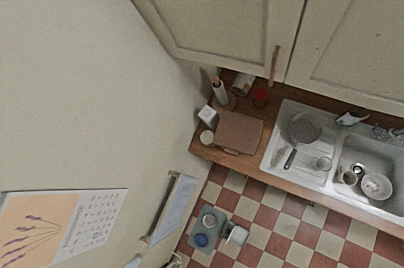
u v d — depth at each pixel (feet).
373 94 1.306
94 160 1.716
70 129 1.387
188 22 1.501
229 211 5.953
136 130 2.151
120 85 1.708
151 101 2.221
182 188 3.511
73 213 1.617
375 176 3.023
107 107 1.658
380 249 4.515
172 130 2.944
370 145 3.023
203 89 3.485
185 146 3.638
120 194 2.204
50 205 1.375
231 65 1.850
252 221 5.670
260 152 3.353
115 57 1.541
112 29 1.409
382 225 2.524
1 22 0.836
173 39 1.834
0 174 1.036
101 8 1.257
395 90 1.175
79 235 1.767
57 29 1.058
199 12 1.333
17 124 1.038
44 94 1.126
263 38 1.319
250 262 5.360
